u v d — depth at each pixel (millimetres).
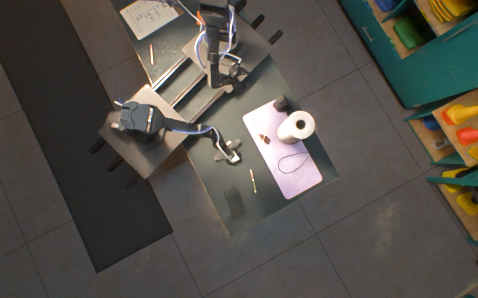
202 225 1785
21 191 1813
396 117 1882
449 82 1403
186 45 1066
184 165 1836
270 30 1966
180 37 1110
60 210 1796
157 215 1788
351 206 1802
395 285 1737
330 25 1971
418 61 1516
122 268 1748
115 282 1737
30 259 1757
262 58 1060
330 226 1784
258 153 1047
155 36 1110
